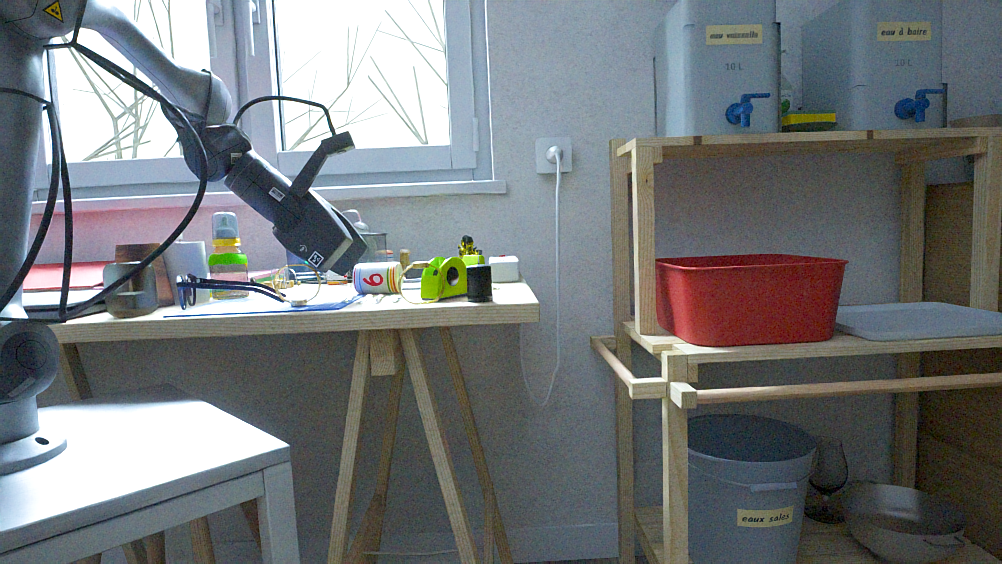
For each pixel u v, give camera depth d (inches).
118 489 18.36
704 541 44.37
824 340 39.43
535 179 53.88
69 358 50.24
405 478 56.38
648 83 53.27
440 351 55.24
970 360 49.62
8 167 21.07
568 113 53.37
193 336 30.34
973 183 48.41
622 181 52.02
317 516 56.54
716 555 43.74
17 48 21.99
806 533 50.05
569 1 52.39
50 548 16.64
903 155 52.47
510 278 41.81
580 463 56.65
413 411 55.74
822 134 43.67
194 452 21.41
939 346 38.19
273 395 55.27
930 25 43.54
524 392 55.82
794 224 54.87
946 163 54.66
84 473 19.73
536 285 54.85
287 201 32.24
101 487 18.55
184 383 54.95
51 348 21.32
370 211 53.80
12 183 21.14
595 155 53.80
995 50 53.72
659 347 41.18
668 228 54.62
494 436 56.18
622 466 54.61
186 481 19.30
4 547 15.81
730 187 54.39
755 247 55.00
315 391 55.32
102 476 19.43
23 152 21.49
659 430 56.52
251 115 55.09
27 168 21.64
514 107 53.20
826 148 48.95
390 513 56.69
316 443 55.82
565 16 52.51
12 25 21.78
